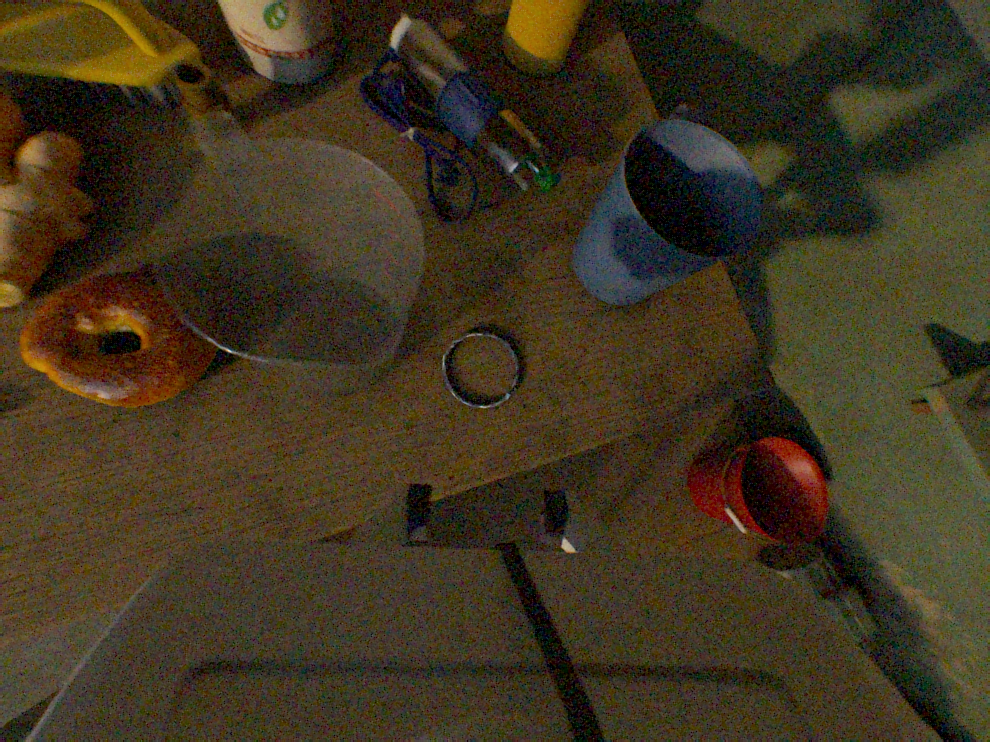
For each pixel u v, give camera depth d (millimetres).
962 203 808
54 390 287
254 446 303
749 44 750
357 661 102
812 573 1097
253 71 383
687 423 1343
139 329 286
